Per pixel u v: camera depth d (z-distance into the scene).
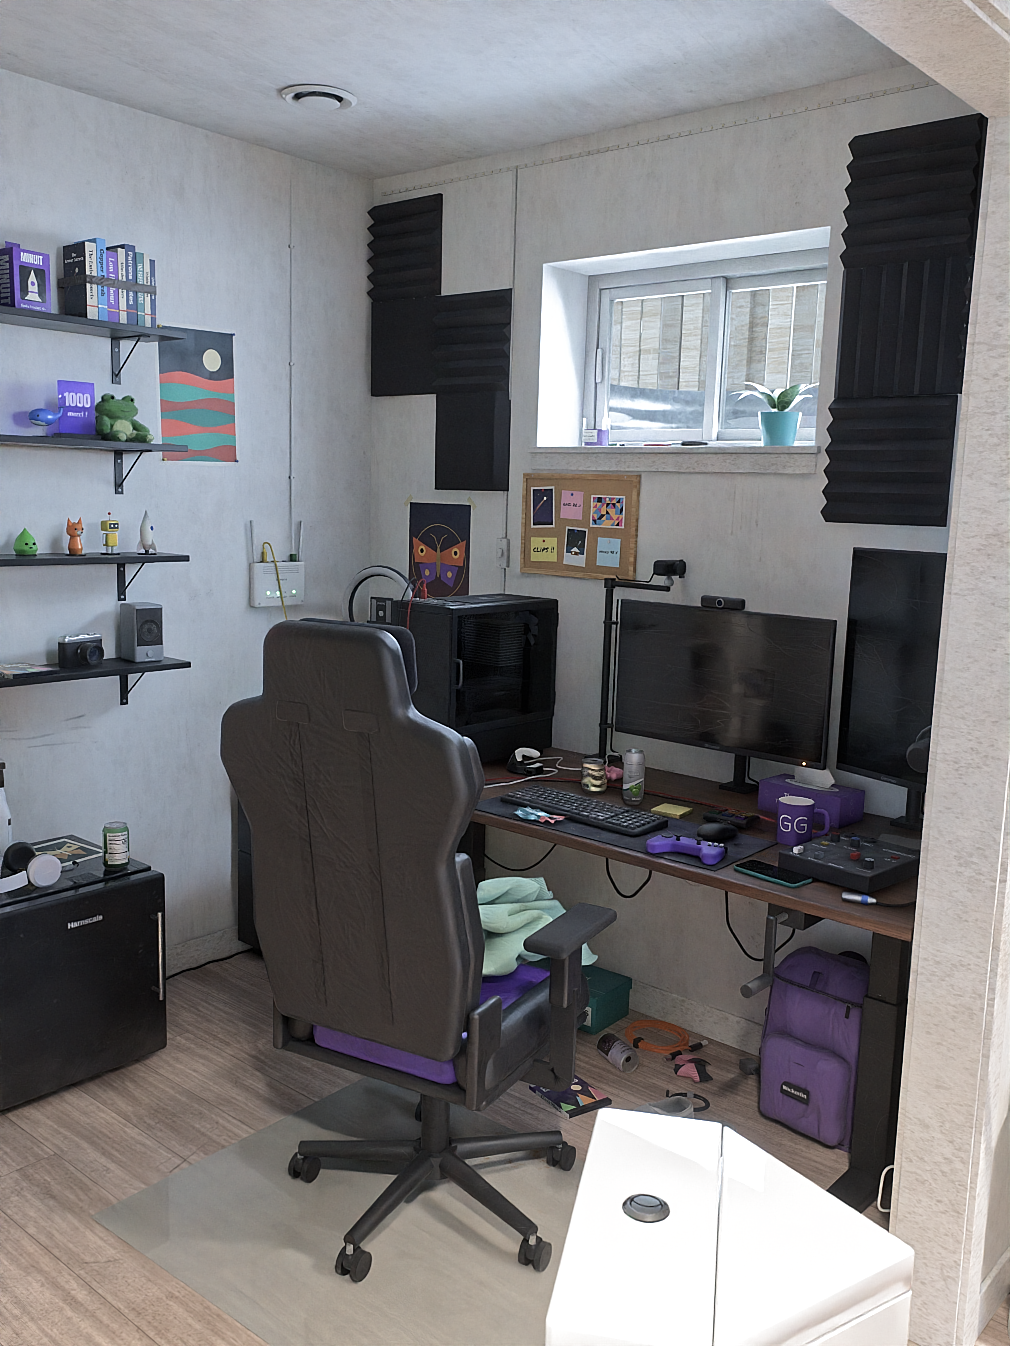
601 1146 1.285
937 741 2.031
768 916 2.306
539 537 3.563
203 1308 2.198
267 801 2.160
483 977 2.538
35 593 3.186
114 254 3.070
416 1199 2.548
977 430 1.931
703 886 3.319
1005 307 1.885
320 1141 2.575
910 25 1.516
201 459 3.518
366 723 1.992
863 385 2.839
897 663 2.675
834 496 2.918
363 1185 2.593
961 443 1.955
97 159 3.166
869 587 2.725
